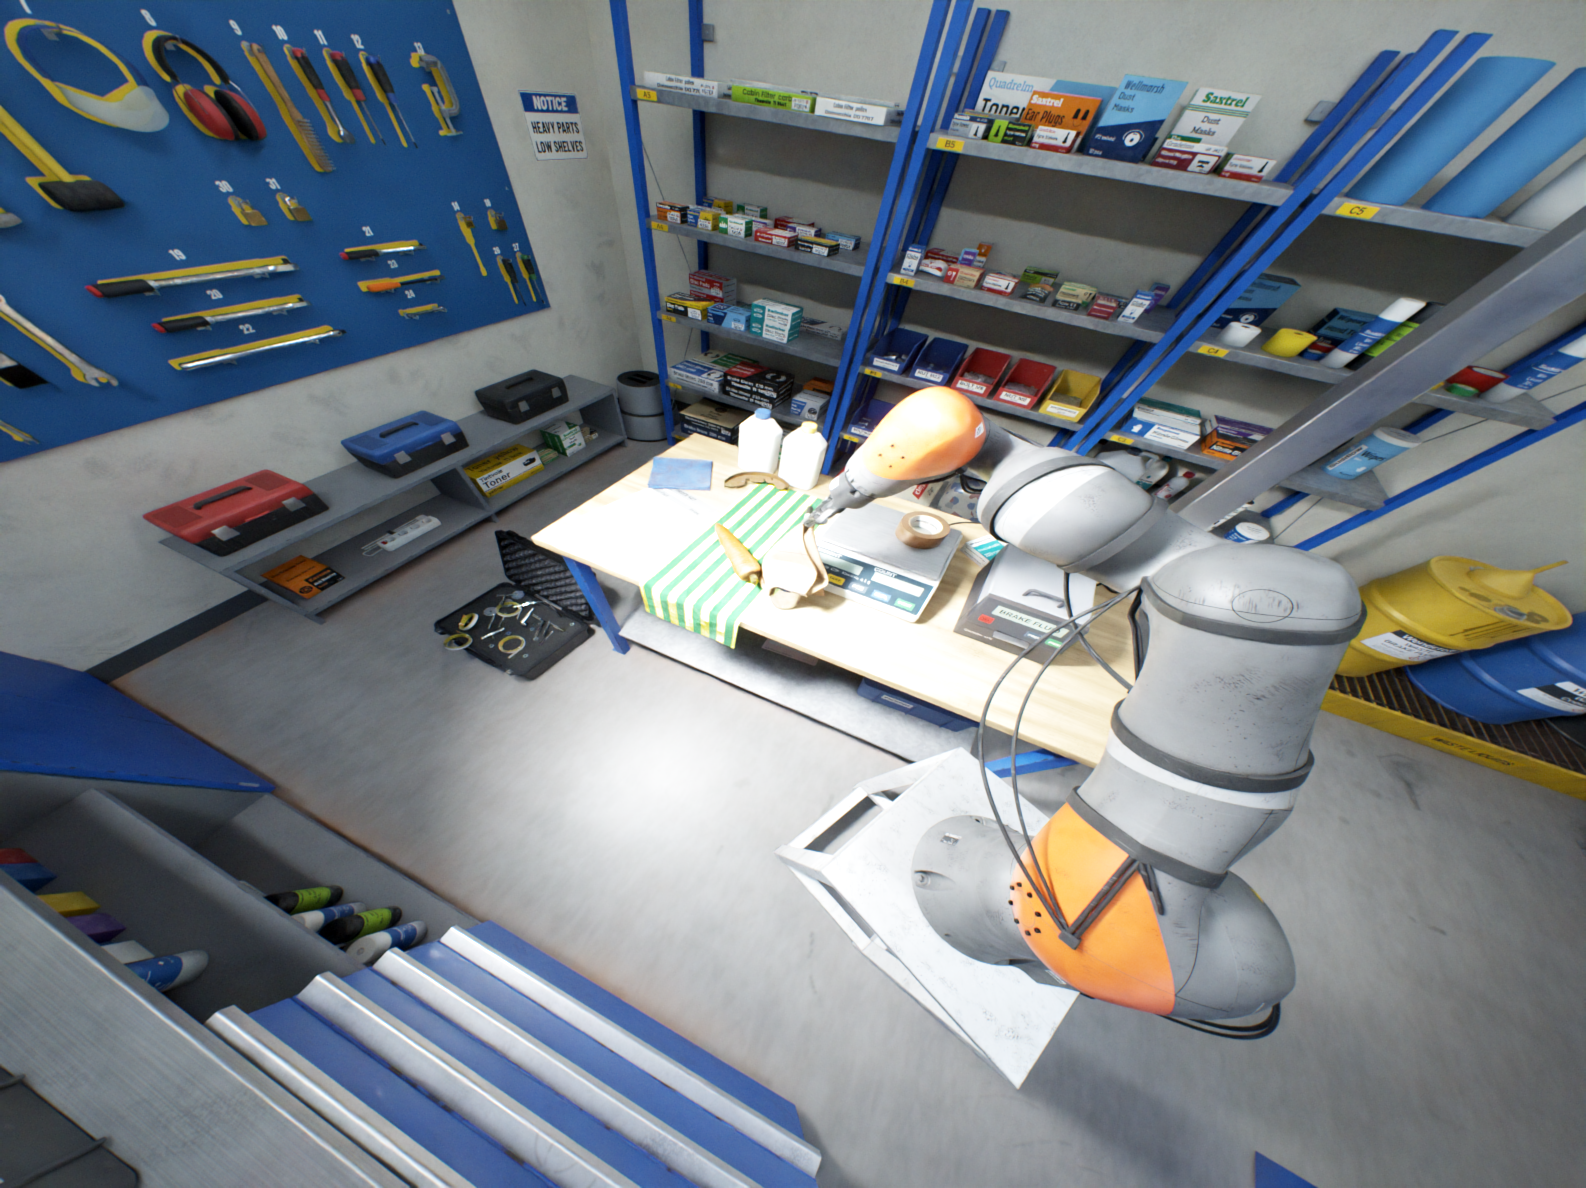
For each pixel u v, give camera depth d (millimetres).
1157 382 1900
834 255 1712
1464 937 1457
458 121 1541
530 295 2073
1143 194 1495
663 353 2336
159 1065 471
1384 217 1102
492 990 874
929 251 1755
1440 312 646
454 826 1392
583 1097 696
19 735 936
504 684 1713
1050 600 929
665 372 2431
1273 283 1415
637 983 1196
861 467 645
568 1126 643
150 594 1543
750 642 1710
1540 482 1670
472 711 1633
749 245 1737
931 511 1338
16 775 850
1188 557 408
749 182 1912
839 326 2137
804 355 2013
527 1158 559
